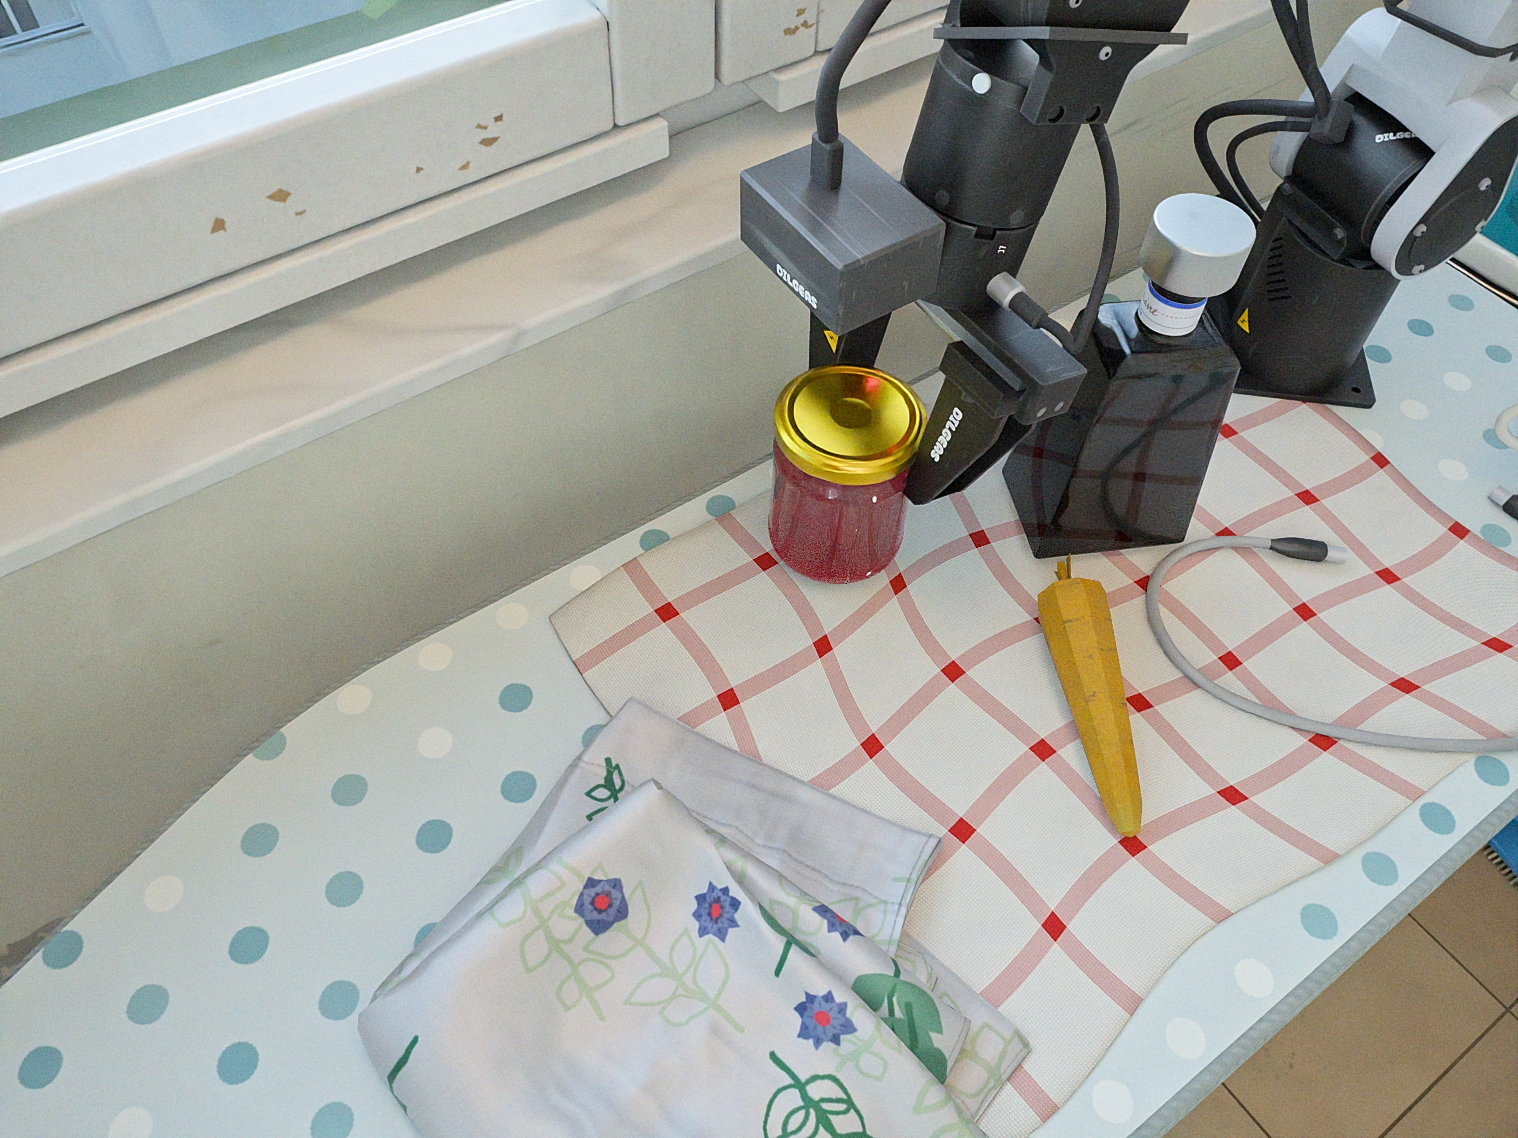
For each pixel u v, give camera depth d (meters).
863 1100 0.427
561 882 0.454
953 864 0.498
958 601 0.577
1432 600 0.586
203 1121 0.432
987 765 0.526
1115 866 0.500
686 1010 0.444
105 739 0.582
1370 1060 1.305
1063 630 0.537
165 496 0.439
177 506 0.509
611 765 0.507
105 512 0.428
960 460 0.496
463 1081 0.417
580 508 0.683
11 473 0.434
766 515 0.604
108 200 0.400
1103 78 0.398
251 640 0.595
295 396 0.461
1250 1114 1.268
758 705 0.540
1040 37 0.372
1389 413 0.662
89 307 0.422
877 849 0.498
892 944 0.467
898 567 0.588
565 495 0.666
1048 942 0.480
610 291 0.504
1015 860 0.500
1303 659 0.564
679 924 0.462
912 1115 0.424
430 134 0.456
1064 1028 0.460
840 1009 0.436
